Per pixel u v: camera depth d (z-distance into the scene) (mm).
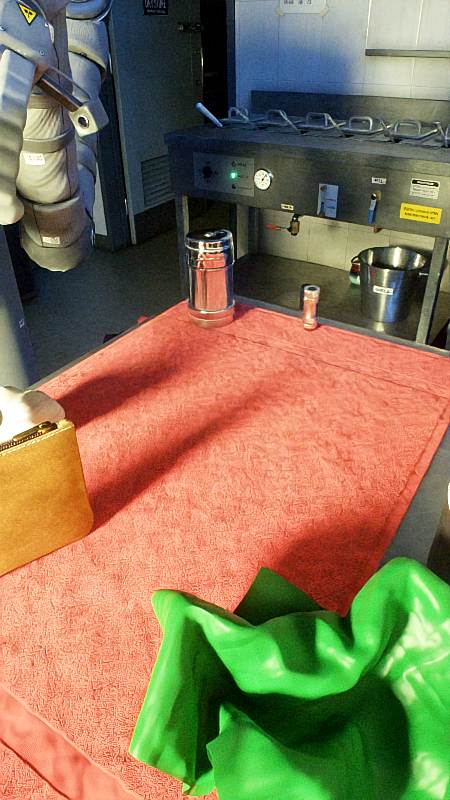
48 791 265
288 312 723
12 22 370
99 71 780
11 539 356
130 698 304
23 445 335
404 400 543
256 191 1937
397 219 1702
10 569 368
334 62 2172
